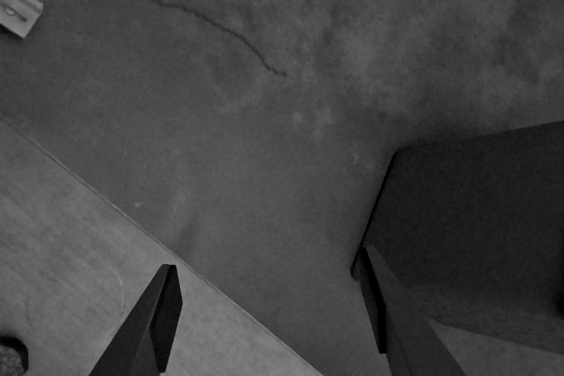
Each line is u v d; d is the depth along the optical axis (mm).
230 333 440
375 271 158
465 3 1625
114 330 404
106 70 1192
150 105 1227
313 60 1407
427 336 129
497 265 1021
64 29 1161
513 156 1110
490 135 1198
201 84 1279
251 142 1325
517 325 1096
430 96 1559
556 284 904
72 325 392
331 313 1397
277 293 1336
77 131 1162
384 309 144
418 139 1536
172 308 165
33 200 385
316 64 1410
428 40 1564
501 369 1621
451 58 1596
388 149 1492
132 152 1206
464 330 1572
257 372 448
